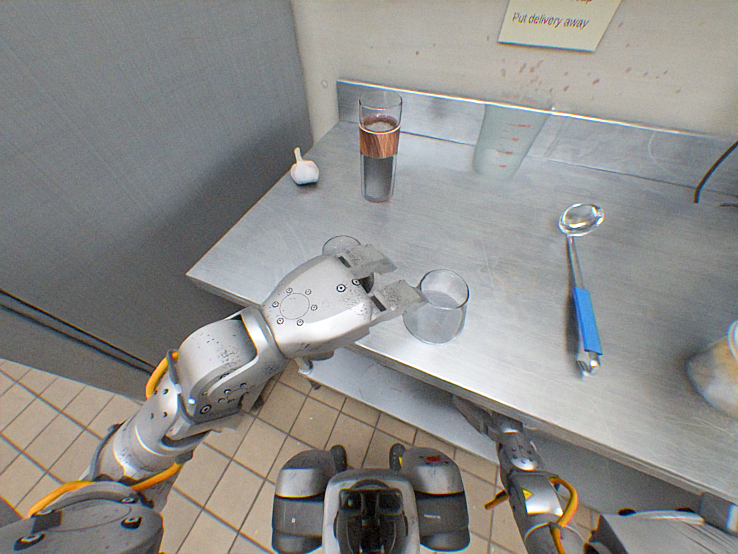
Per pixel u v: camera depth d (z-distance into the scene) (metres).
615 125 0.541
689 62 0.460
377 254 0.286
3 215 0.313
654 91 0.502
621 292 0.418
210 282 0.441
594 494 0.772
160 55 0.408
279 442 1.073
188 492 0.985
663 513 0.123
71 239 0.378
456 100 0.618
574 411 0.321
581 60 0.510
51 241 0.359
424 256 0.467
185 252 0.555
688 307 0.401
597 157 0.593
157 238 0.492
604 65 0.503
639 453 0.296
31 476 1.018
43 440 1.088
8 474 1.023
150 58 0.398
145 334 0.529
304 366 0.924
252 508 0.956
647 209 0.530
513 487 0.340
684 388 0.334
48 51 0.306
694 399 0.327
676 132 0.514
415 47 0.596
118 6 0.348
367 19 0.592
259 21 0.547
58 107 0.327
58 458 1.053
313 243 0.489
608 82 0.517
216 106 0.519
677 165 0.549
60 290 0.384
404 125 0.707
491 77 0.582
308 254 0.474
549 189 0.571
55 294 0.380
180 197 0.509
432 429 0.876
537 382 0.342
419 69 0.623
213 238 0.612
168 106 0.441
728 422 0.312
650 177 0.582
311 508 0.408
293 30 0.639
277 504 0.427
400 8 0.556
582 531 0.907
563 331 0.382
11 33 0.279
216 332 0.203
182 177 0.500
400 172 0.615
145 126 0.419
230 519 0.940
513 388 0.338
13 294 0.341
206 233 0.589
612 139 0.559
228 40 0.500
